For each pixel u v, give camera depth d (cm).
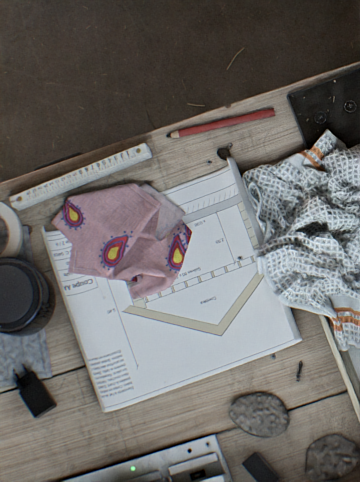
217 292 184.5
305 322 183.6
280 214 182.9
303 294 177.0
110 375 181.4
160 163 188.7
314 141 188.2
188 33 271.8
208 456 175.8
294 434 180.1
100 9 273.1
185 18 272.6
